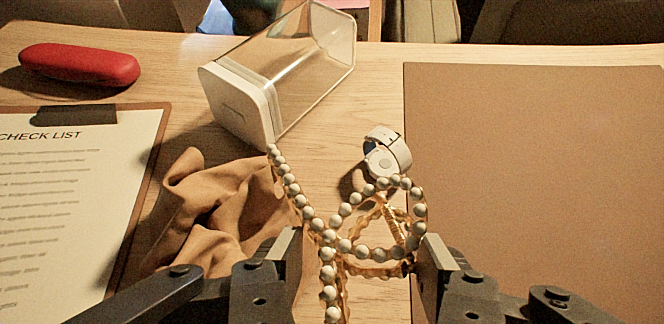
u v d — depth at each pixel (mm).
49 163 504
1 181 490
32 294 407
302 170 495
